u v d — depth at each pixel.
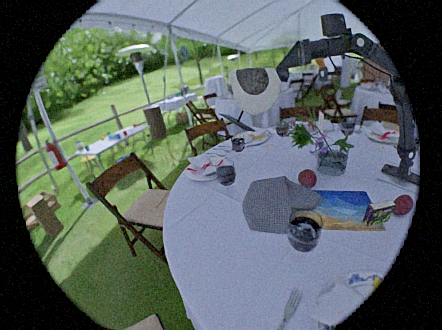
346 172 0.751
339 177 0.730
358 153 0.872
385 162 0.742
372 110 1.515
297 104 5.188
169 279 1.196
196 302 0.398
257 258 0.480
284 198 0.616
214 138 3.622
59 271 1.273
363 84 2.641
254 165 0.938
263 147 1.119
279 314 0.345
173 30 3.738
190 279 0.454
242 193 0.746
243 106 0.652
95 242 1.568
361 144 0.952
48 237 1.697
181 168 2.705
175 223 0.652
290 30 8.630
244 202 0.664
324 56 0.483
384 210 0.457
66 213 2.083
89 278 1.240
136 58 3.565
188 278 0.457
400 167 0.625
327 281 0.385
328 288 0.349
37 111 18.141
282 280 0.413
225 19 4.761
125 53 3.712
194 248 0.543
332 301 0.302
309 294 0.369
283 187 0.662
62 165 1.828
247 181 0.818
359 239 0.462
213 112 2.628
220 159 1.023
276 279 0.418
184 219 0.663
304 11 6.881
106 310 1.006
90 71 27.640
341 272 0.395
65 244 1.594
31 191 2.821
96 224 1.828
